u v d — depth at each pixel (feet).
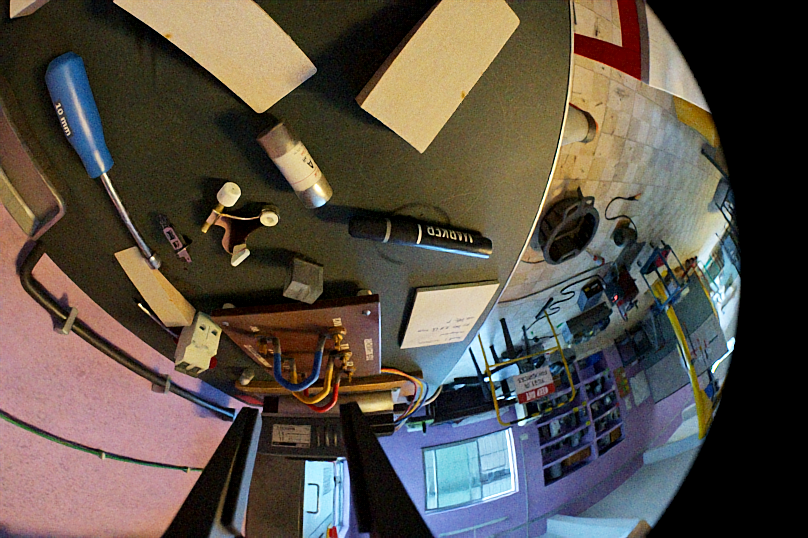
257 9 0.269
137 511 0.863
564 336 7.012
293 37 0.336
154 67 0.349
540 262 4.344
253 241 0.726
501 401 10.305
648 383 6.259
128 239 0.721
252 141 0.501
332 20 0.309
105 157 0.450
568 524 3.577
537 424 10.631
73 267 0.848
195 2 0.233
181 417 1.619
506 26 0.241
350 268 0.802
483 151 0.477
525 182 0.516
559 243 3.633
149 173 0.546
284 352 1.125
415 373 1.555
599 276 4.567
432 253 0.739
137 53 0.316
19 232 0.645
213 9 0.253
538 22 0.210
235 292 0.919
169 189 0.587
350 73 0.388
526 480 7.737
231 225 0.643
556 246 3.662
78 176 0.521
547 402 10.245
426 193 0.583
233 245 0.714
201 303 0.990
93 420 0.892
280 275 0.837
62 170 0.494
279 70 0.376
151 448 1.227
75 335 0.938
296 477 2.211
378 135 0.484
